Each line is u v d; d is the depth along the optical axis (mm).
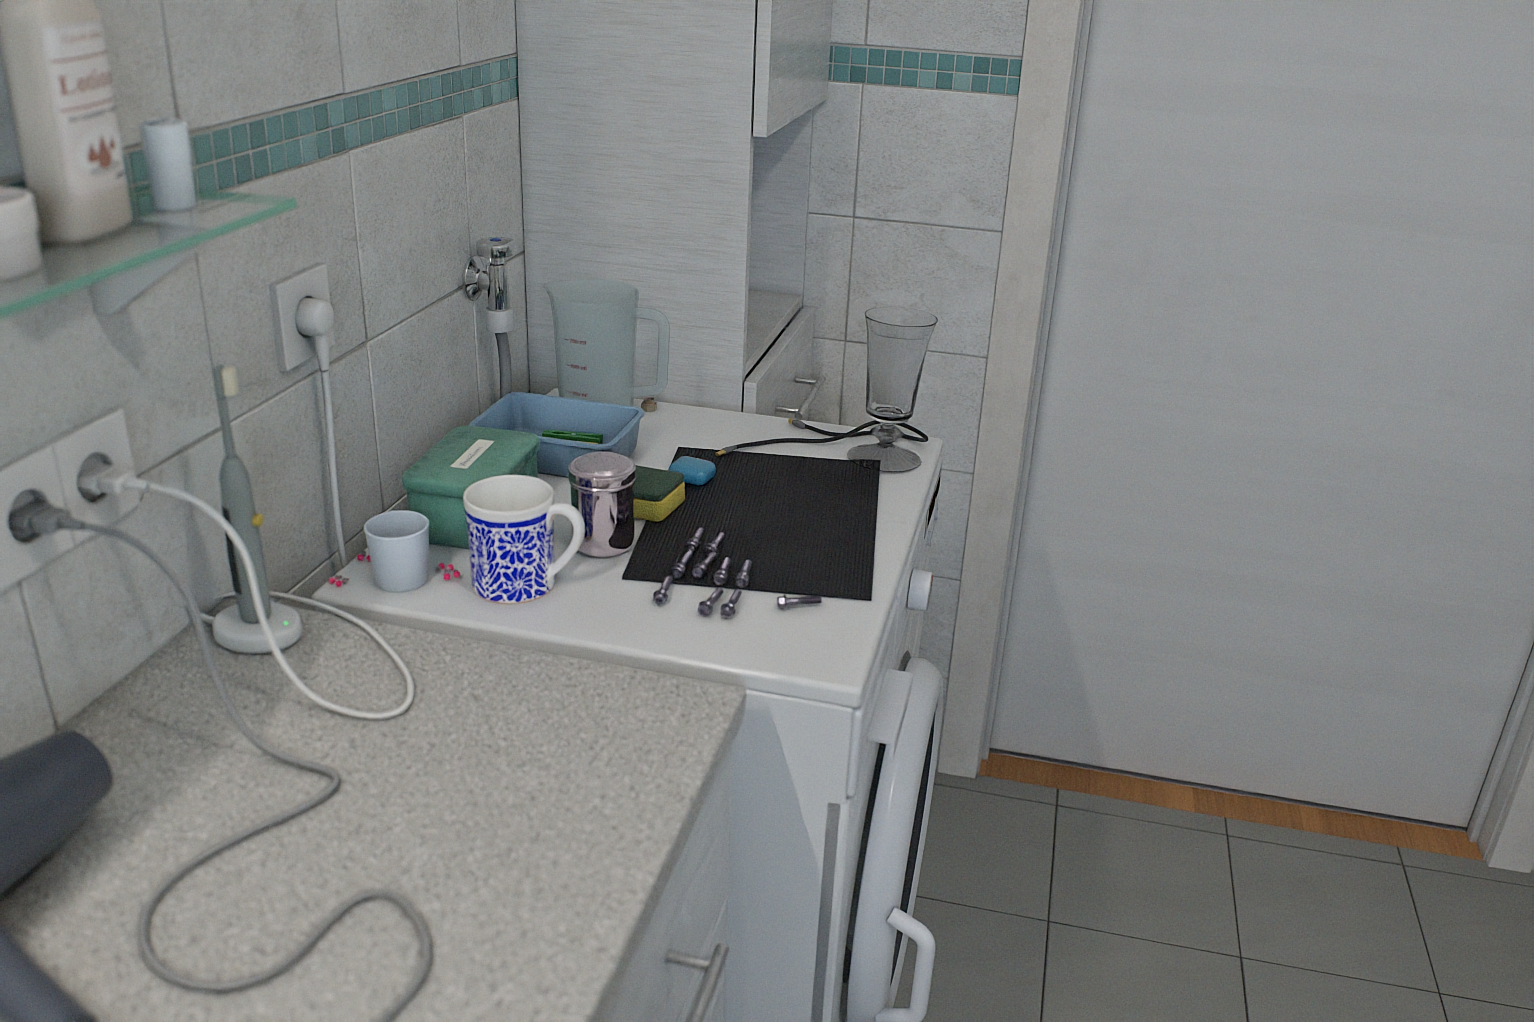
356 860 852
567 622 1163
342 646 1091
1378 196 1853
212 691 1021
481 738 982
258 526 1048
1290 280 1934
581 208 1657
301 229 1196
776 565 1272
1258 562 2137
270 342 1174
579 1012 744
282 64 1128
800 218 1968
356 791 917
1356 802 2282
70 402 935
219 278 1087
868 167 1932
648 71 1561
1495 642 2093
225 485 1024
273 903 811
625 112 1590
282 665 993
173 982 743
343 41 1216
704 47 1533
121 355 982
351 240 1284
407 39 1331
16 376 880
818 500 1413
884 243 1976
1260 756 2290
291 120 1154
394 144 1338
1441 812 2249
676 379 1728
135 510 1024
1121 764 2367
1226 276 1955
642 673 1075
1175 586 2192
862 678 1102
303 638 1100
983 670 2244
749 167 1582
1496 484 1985
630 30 1545
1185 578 2181
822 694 1094
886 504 1420
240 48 1067
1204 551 2152
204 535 1117
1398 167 1830
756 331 1841
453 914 811
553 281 1710
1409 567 2076
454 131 1464
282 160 1150
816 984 1240
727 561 1253
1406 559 2072
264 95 1109
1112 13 1838
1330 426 2012
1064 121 1829
